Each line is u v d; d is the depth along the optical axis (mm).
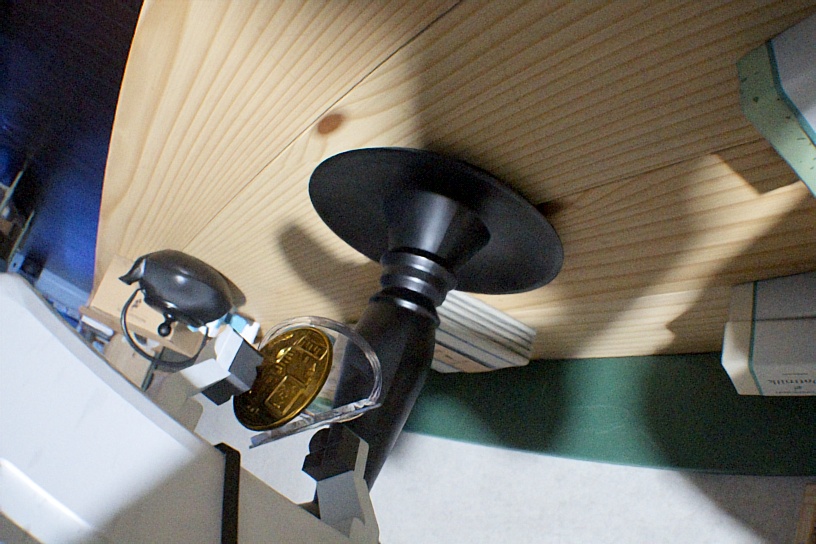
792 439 276
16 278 93
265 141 296
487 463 518
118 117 317
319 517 238
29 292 94
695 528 317
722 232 234
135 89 279
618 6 147
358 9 184
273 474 894
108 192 468
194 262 558
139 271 544
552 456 452
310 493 762
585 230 278
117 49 1700
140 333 752
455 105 221
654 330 365
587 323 394
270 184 346
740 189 202
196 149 330
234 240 476
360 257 416
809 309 221
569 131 212
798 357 217
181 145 331
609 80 178
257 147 305
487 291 372
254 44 218
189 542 101
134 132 332
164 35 225
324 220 347
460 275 374
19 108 2413
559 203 263
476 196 279
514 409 503
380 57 206
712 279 276
